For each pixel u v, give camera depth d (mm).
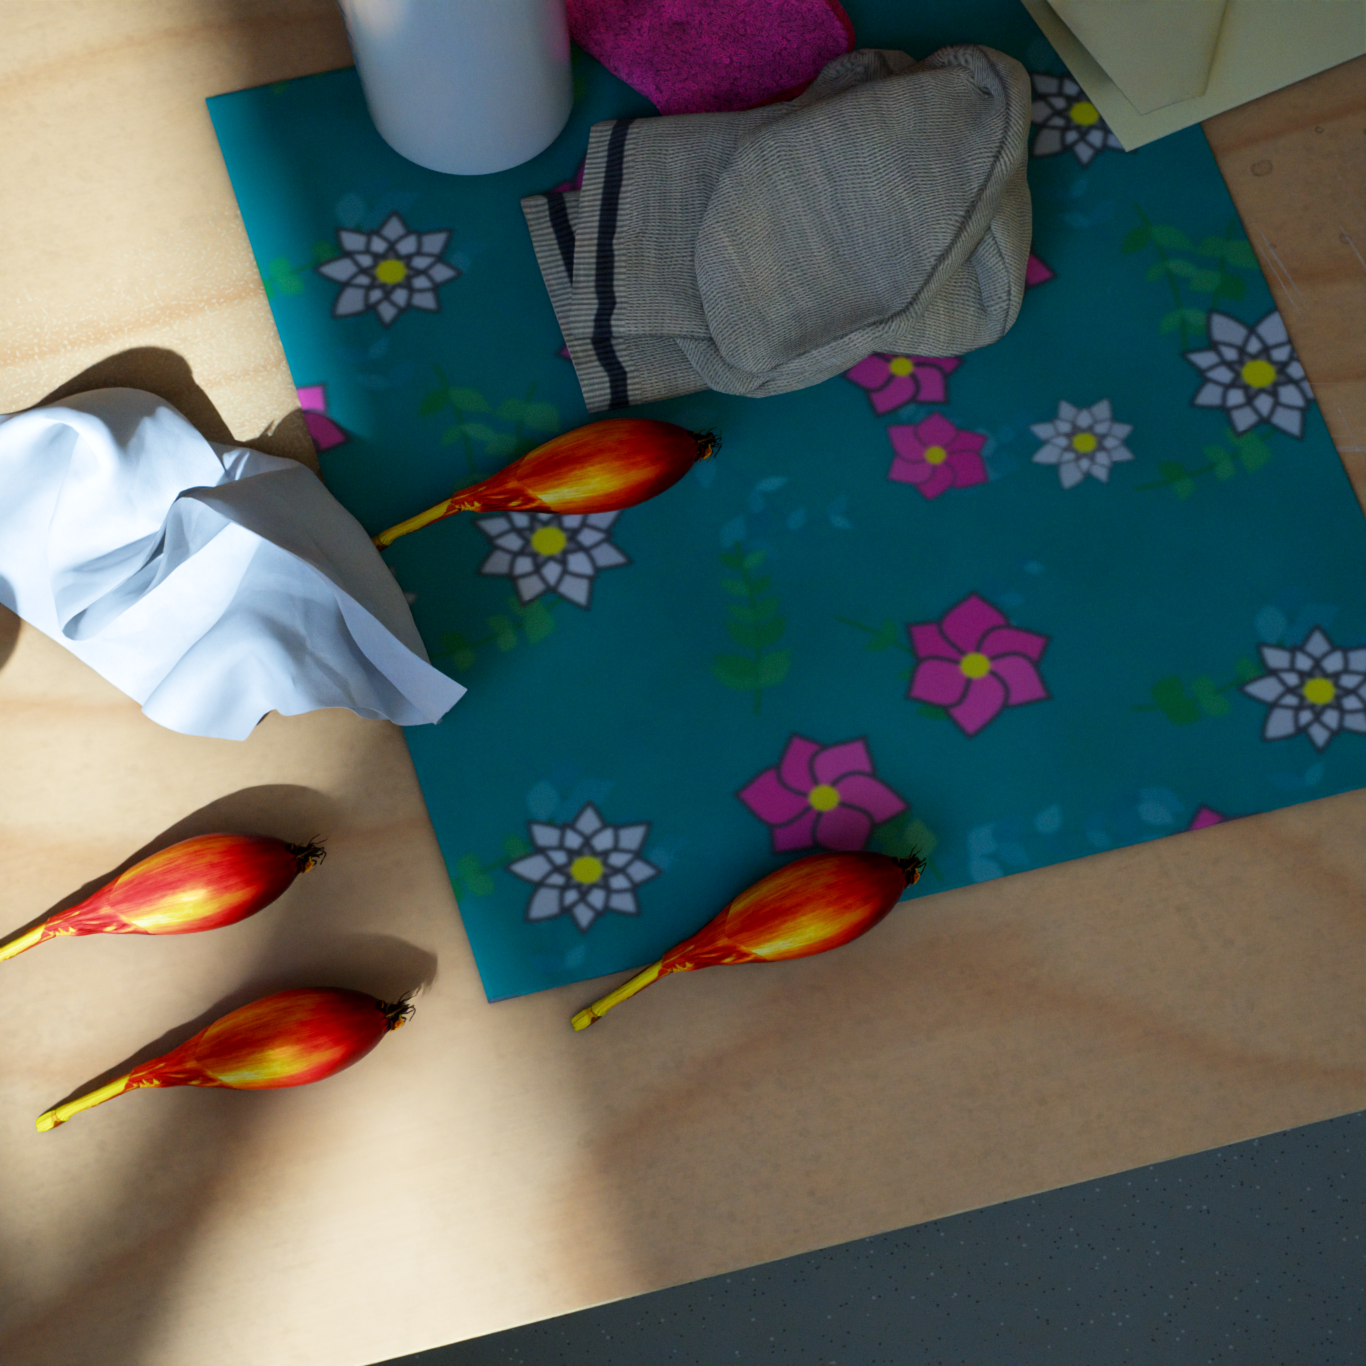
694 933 767
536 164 828
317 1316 741
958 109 768
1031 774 779
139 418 779
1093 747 781
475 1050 760
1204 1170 1632
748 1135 754
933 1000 764
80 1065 758
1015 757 781
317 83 835
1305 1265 1617
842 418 807
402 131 797
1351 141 834
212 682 747
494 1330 741
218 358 814
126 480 771
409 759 782
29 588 792
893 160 760
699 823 775
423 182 827
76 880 772
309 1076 734
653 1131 754
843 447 805
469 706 784
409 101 769
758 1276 1614
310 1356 738
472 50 730
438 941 768
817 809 776
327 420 806
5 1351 738
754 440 805
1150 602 793
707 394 809
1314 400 810
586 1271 744
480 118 777
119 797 778
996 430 807
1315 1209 1626
